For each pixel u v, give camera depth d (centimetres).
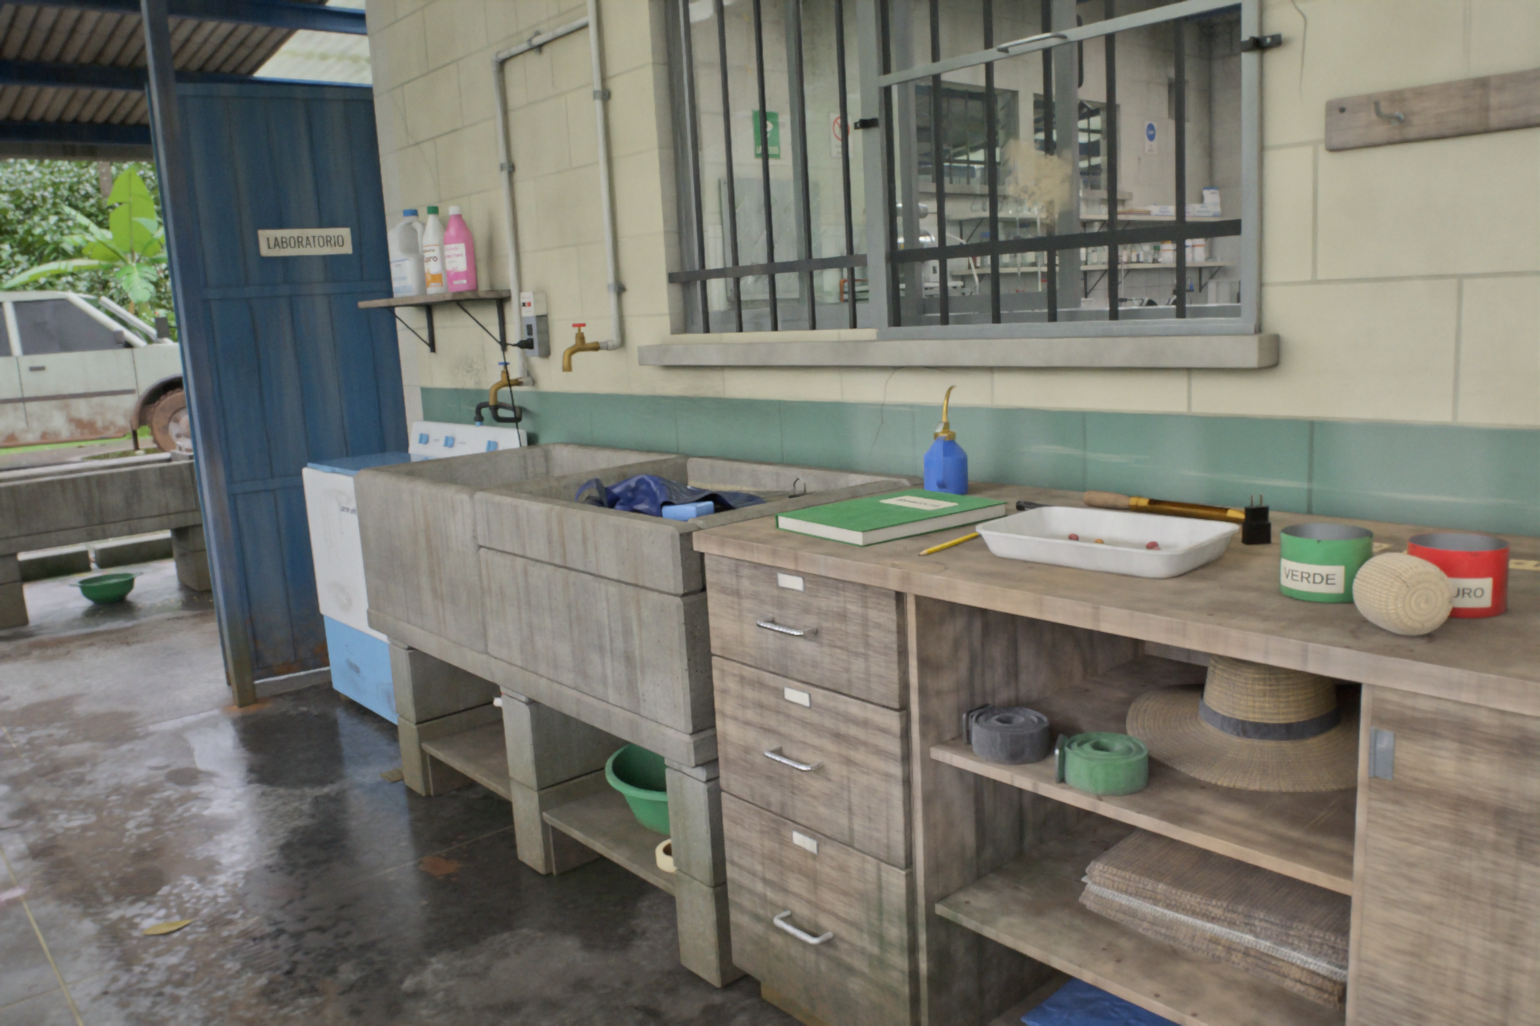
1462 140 150.3
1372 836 111.5
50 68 501.3
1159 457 191.8
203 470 368.2
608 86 292.2
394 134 388.8
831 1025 191.0
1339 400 168.0
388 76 385.7
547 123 316.2
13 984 219.6
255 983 217.2
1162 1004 138.1
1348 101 158.7
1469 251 151.8
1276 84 167.5
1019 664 173.2
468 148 351.6
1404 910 110.1
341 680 377.9
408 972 218.8
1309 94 164.2
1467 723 103.2
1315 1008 135.2
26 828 292.4
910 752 161.3
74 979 220.7
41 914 247.0
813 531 176.3
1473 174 149.9
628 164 290.9
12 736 363.3
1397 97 153.8
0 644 479.1
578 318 319.4
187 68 534.4
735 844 193.3
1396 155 156.8
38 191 4053.3
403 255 357.5
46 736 361.8
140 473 534.7
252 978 218.9
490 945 227.1
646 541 195.6
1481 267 151.0
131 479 532.4
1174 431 189.0
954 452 203.6
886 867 165.7
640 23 278.4
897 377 233.4
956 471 203.6
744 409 271.4
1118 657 191.2
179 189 353.7
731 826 193.4
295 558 408.4
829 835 174.3
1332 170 163.6
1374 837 111.3
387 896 248.8
